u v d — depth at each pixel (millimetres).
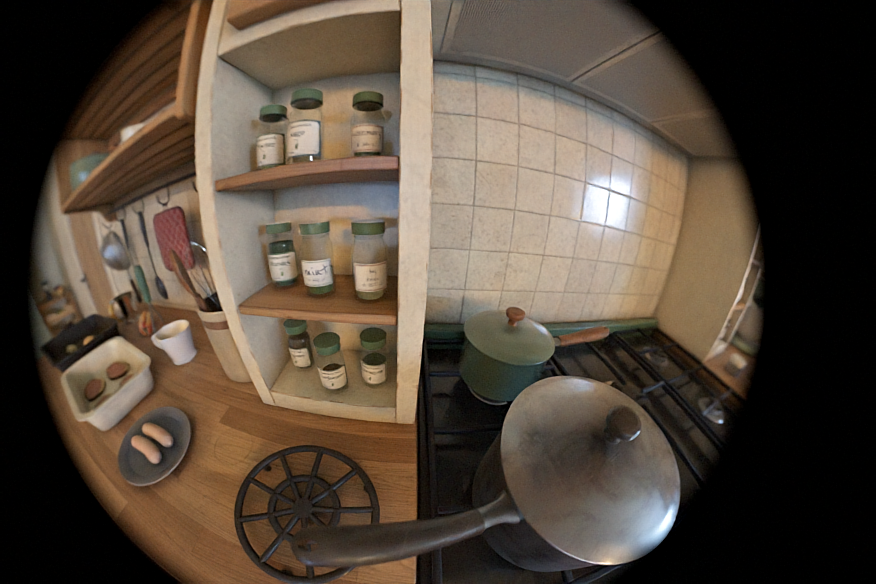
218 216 206
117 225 498
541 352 305
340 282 331
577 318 547
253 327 286
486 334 353
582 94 303
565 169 393
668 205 365
